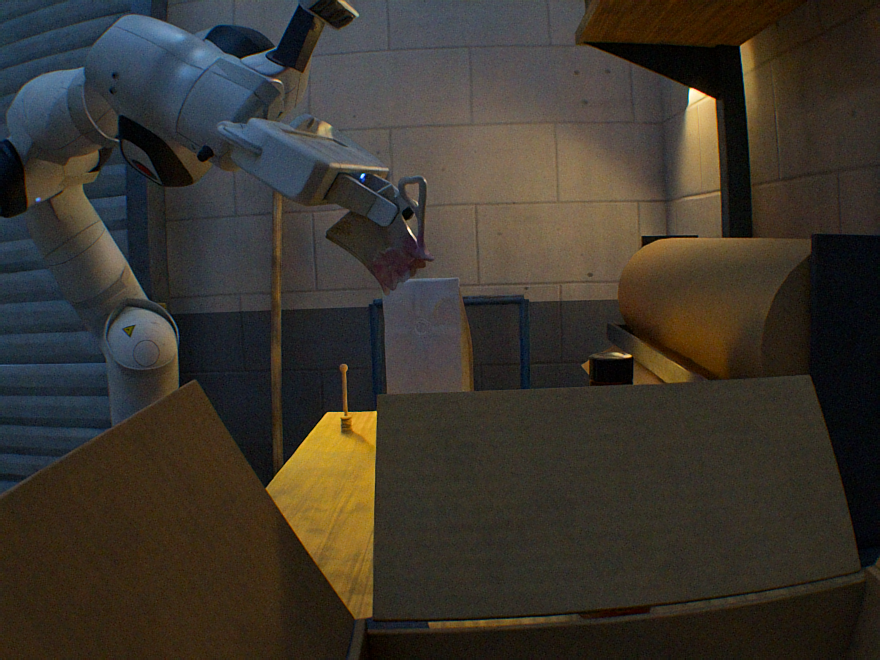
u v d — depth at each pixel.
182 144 0.558
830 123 0.851
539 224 1.767
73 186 0.934
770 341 0.571
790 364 0.573
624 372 0.492
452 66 1.725
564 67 1.715
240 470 0.241
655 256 1.025
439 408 0.317
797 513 0.279
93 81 0.550
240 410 1.854
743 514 0.281
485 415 0.314
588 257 1.773
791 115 0.976
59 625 0.117
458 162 1.755
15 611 0.107
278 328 1.717
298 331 1.822
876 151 0.736
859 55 0.731
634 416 0.311
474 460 0.301
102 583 0.138
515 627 0.259
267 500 0.249
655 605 0.261
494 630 0.258
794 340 0.570
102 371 1.764
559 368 1.810
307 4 0.496
